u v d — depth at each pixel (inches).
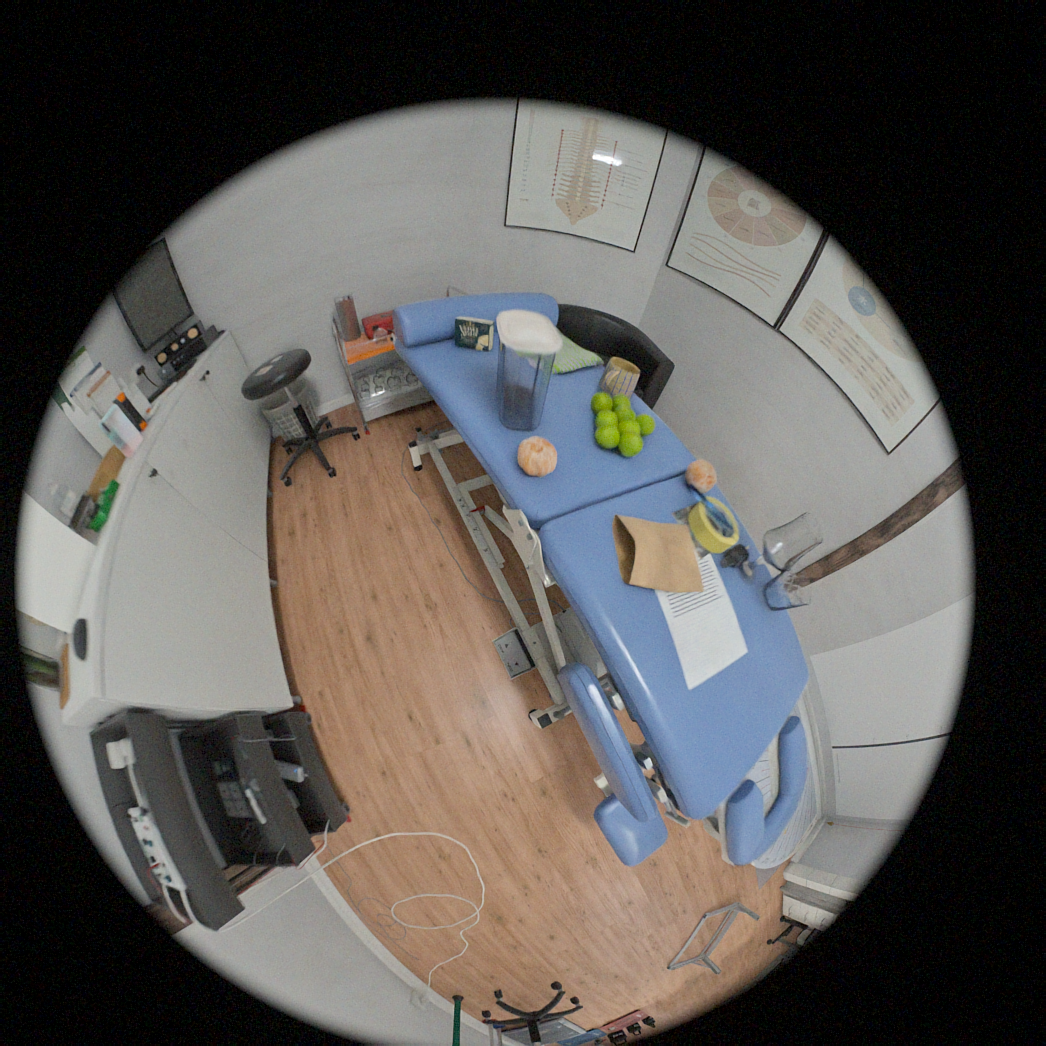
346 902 22.01
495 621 42.33
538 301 24.95
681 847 28.18
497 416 20.15
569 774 34.34
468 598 43.38
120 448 8.99
